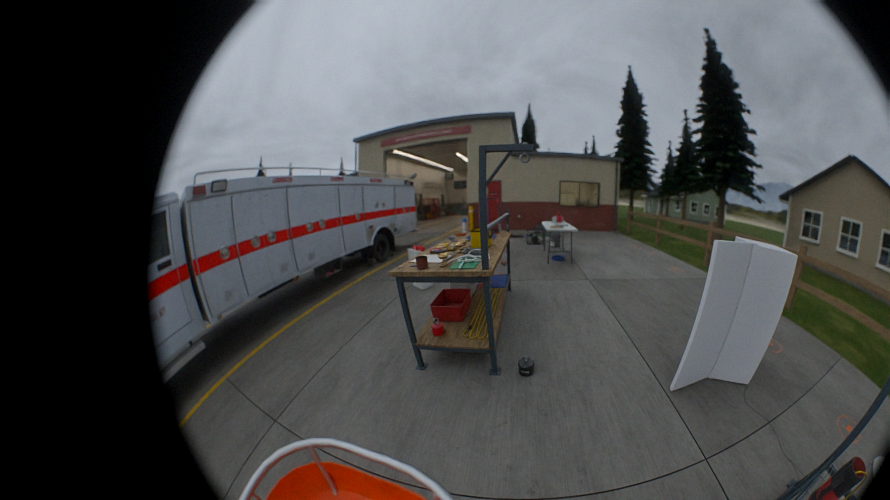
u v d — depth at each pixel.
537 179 8.942
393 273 1.337
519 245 6.408
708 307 1.151
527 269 4.263
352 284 3.289
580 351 1.952
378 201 4.218
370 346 1.788
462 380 1.558
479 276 1.376
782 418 0.800
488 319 1.508
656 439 1.026
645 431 1.099
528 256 5.208
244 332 1.276
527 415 1.287
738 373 1.271
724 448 0.814
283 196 1.677
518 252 5.580
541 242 6.729
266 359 1.113
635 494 0.716
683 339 2.019
